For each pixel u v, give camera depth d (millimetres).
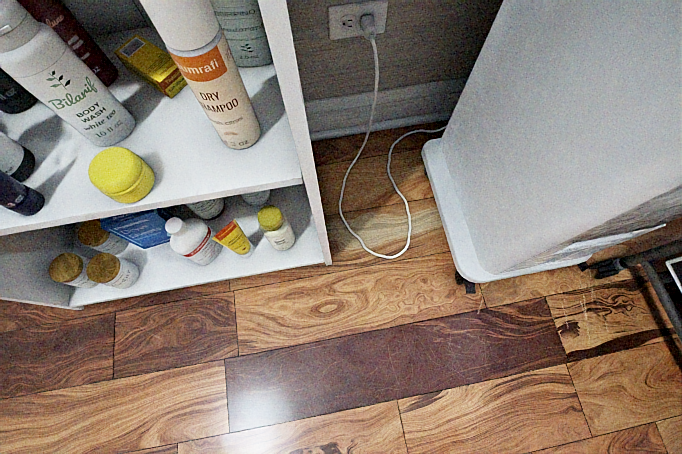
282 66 233
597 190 377
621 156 338
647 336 750
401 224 847
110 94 373
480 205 667
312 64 718
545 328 759
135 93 438
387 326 764
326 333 759
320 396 716
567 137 407
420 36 700
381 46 706
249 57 435
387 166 897
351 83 792
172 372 734
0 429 696
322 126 903
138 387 723
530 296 783
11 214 381
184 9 239
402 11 637
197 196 390
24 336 761
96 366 738
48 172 399
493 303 779
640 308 771
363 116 895
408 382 724
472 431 691
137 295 754
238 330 763
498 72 525
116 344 754
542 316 768
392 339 754
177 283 750
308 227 793
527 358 738
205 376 731
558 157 428
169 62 417
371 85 810
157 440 689
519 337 753
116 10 450
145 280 753
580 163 394
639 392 711
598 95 352
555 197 447
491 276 710
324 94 810
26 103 424
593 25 342
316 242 780
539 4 412
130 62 418
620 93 327
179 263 766
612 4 317
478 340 752
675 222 843
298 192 824
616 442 680
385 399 713
